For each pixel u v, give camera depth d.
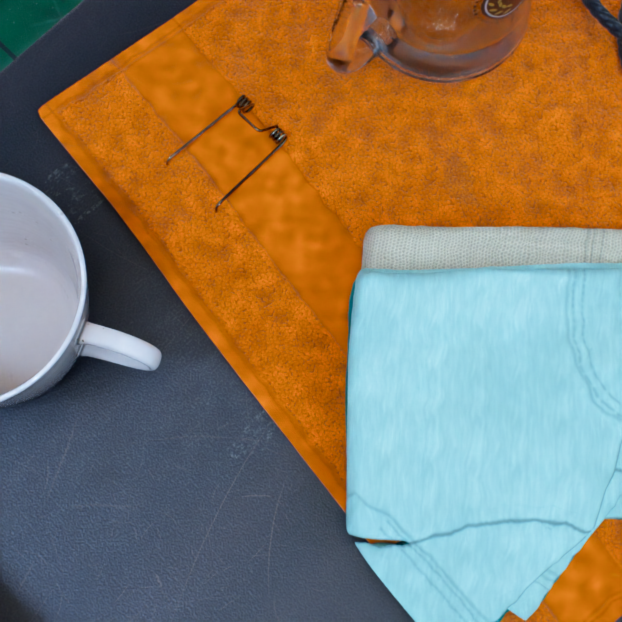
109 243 0.535
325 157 0.542
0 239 0.514
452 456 0.482
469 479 0.481
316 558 0.499
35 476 0.508
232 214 0.535
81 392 0.518
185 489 0.507
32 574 0.497
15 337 0.518
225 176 0.540
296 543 0.501
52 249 0.504
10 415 0.515
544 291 0.496
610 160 0.542
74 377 0.519
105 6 0.566
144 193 0.537
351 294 0.517
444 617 0.485
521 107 0.549
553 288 0.496
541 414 0.486
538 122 0.547
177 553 0.500
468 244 0.512
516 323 0.496
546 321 0.496
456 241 0.511
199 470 0.509
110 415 0.515
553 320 0.496
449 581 0.485
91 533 0.502
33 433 0.513
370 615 0.493
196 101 0.549
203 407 0.516
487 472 0.481
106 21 0.564
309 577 0.497
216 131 0.545
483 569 0.483
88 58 0.559
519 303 0.496
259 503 0.505
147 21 0.564
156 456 0.510
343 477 0.504
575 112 0.549
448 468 0.481
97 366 0.521
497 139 0.545
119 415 0.515
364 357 0.483
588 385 0.489
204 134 0.545
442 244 0.510
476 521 0.480
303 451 0.507
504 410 0.486
